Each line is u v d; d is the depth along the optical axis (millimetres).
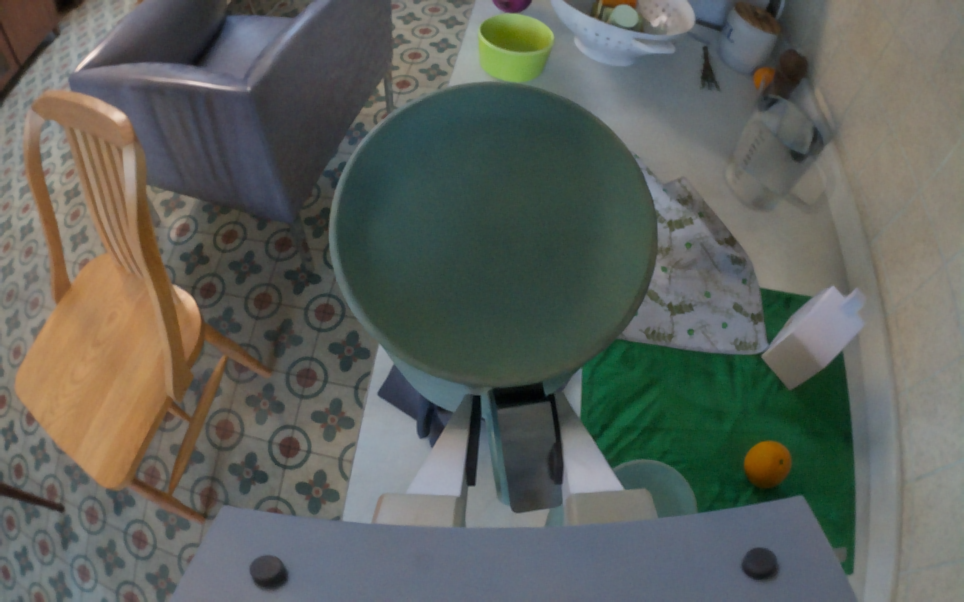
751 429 495
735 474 472
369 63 1374
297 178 1196
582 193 142
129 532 1112
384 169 143
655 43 649
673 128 695
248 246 1565
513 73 690
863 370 536
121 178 743
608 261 137
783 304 571
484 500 452
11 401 1212
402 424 479
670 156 666
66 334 919
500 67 685
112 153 704
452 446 122
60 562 1009
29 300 1394
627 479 348
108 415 851
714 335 543
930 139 429
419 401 451
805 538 69
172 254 1531
